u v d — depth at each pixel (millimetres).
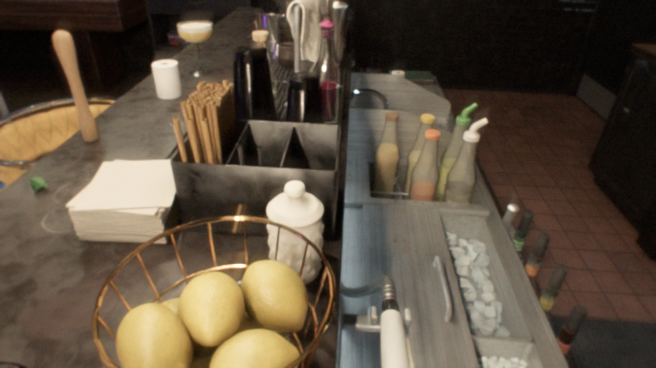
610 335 1725
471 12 3791
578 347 1677
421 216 1096
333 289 361
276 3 1279
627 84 2363
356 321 548
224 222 587
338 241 589
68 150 797
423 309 837
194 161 627
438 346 765
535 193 2629
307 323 424
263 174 538
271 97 786
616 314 1825
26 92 3936
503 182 2731
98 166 749
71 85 762
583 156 3053
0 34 4249
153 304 349
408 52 4031
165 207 559
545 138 3292
